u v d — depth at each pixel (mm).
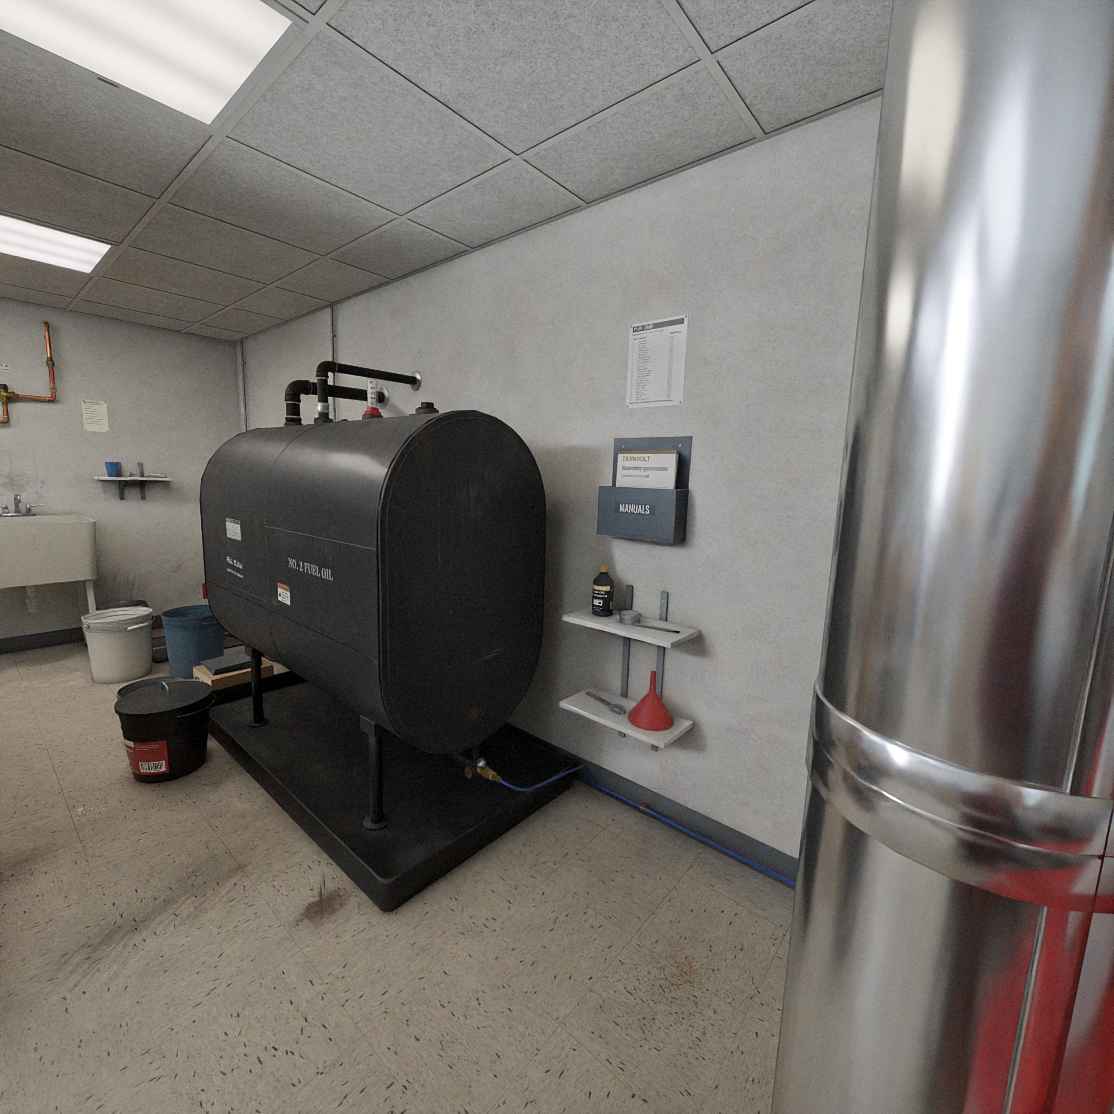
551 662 2155
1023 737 148
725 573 1633
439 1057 1093
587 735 2063
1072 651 141
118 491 3608
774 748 1582
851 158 1320
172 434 3803
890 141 173
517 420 2159
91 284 2801
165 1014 1162
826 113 1335
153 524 3780
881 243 176
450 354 2398
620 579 1894
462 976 1271
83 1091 1015
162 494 3799
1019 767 149
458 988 1241
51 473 3344
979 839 155
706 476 1646
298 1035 1127
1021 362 140
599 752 2031
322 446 1755
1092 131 128
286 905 1461
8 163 1682
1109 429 133
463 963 1305
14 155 1637
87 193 1856
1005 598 147
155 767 1981
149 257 2416
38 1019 1143
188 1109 992
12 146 1590
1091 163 129
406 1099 1019
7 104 1402
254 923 1400
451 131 1456
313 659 1762
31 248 2345
